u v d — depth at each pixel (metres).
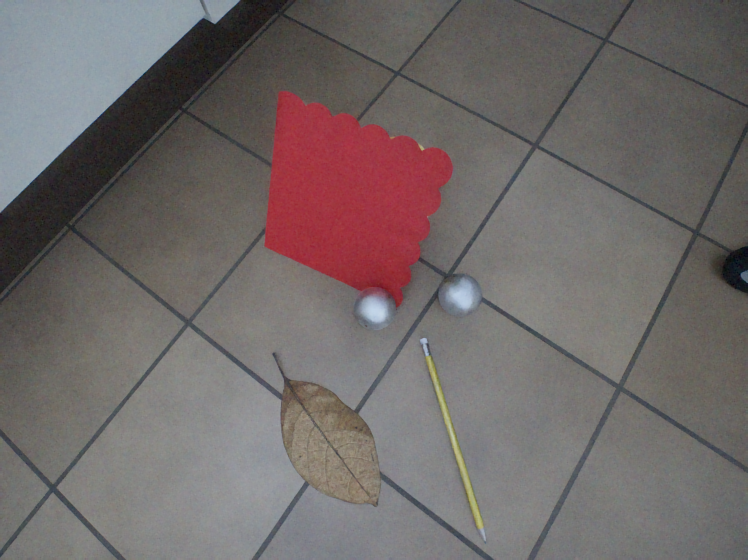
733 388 0.355
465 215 0.420
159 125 0.468
